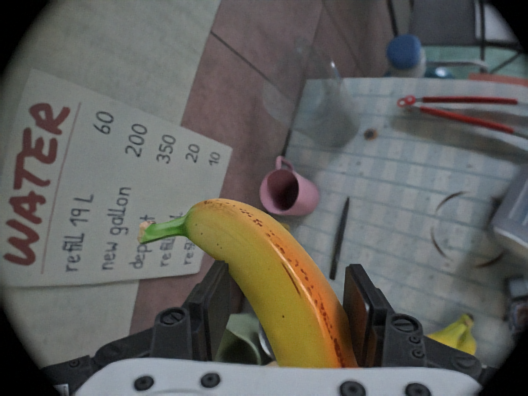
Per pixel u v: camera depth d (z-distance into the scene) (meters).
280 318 0.110
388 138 0.409
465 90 0.349
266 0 0.401
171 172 0.336
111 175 0.276
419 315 0.342
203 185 0.383
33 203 0.219
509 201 0.271
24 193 0.211
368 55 0.795
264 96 0.453
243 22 0.376
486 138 0.326
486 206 0.316
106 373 0.053
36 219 0.223
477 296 0.305
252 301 0.120
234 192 0.447
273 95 0.472
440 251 0.341
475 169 0.330
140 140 0.293
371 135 0.426
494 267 0.299
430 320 0.333
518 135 0.293
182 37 0.306
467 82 0.349
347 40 0.657
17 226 0.210
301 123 0.510
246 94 0.418
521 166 0.296
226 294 0.123
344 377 0.054
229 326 0.392
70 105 0.227
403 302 0.358
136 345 0.078
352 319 0.109
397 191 0.389
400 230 0.378
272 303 0.113
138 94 0.283
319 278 0.120
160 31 0.283
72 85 0.224
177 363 0.058
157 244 0.342
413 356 0.066
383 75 0.956
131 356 0.073
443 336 0.281
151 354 0.068
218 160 0.395
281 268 0.115
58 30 0.202
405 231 0.373
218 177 0.403
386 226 0.390
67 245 0.252
